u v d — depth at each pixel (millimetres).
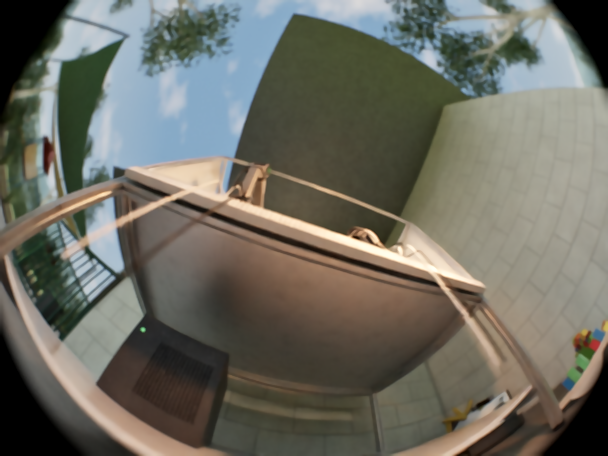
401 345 644
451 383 889
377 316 562
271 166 2747
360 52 2003
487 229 1220
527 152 792
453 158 1906
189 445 123
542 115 532
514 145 943
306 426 660
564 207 430
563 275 367
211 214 424
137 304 906
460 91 2047
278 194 2910
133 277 507
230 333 632
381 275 445
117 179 359
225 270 506
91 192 252
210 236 465
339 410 804
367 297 527
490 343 773
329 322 574
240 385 801
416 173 2694
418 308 552
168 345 314
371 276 458
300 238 428
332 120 2465
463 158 1713
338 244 431
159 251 497
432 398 901
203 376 292
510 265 876
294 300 537
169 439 101
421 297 531
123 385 152
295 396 847
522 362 198
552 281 450
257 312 567
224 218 427
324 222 3063
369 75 2155
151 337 303
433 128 2387
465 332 1065
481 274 1153
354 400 892
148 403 158
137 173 372
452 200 1811
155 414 145
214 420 297
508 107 945
